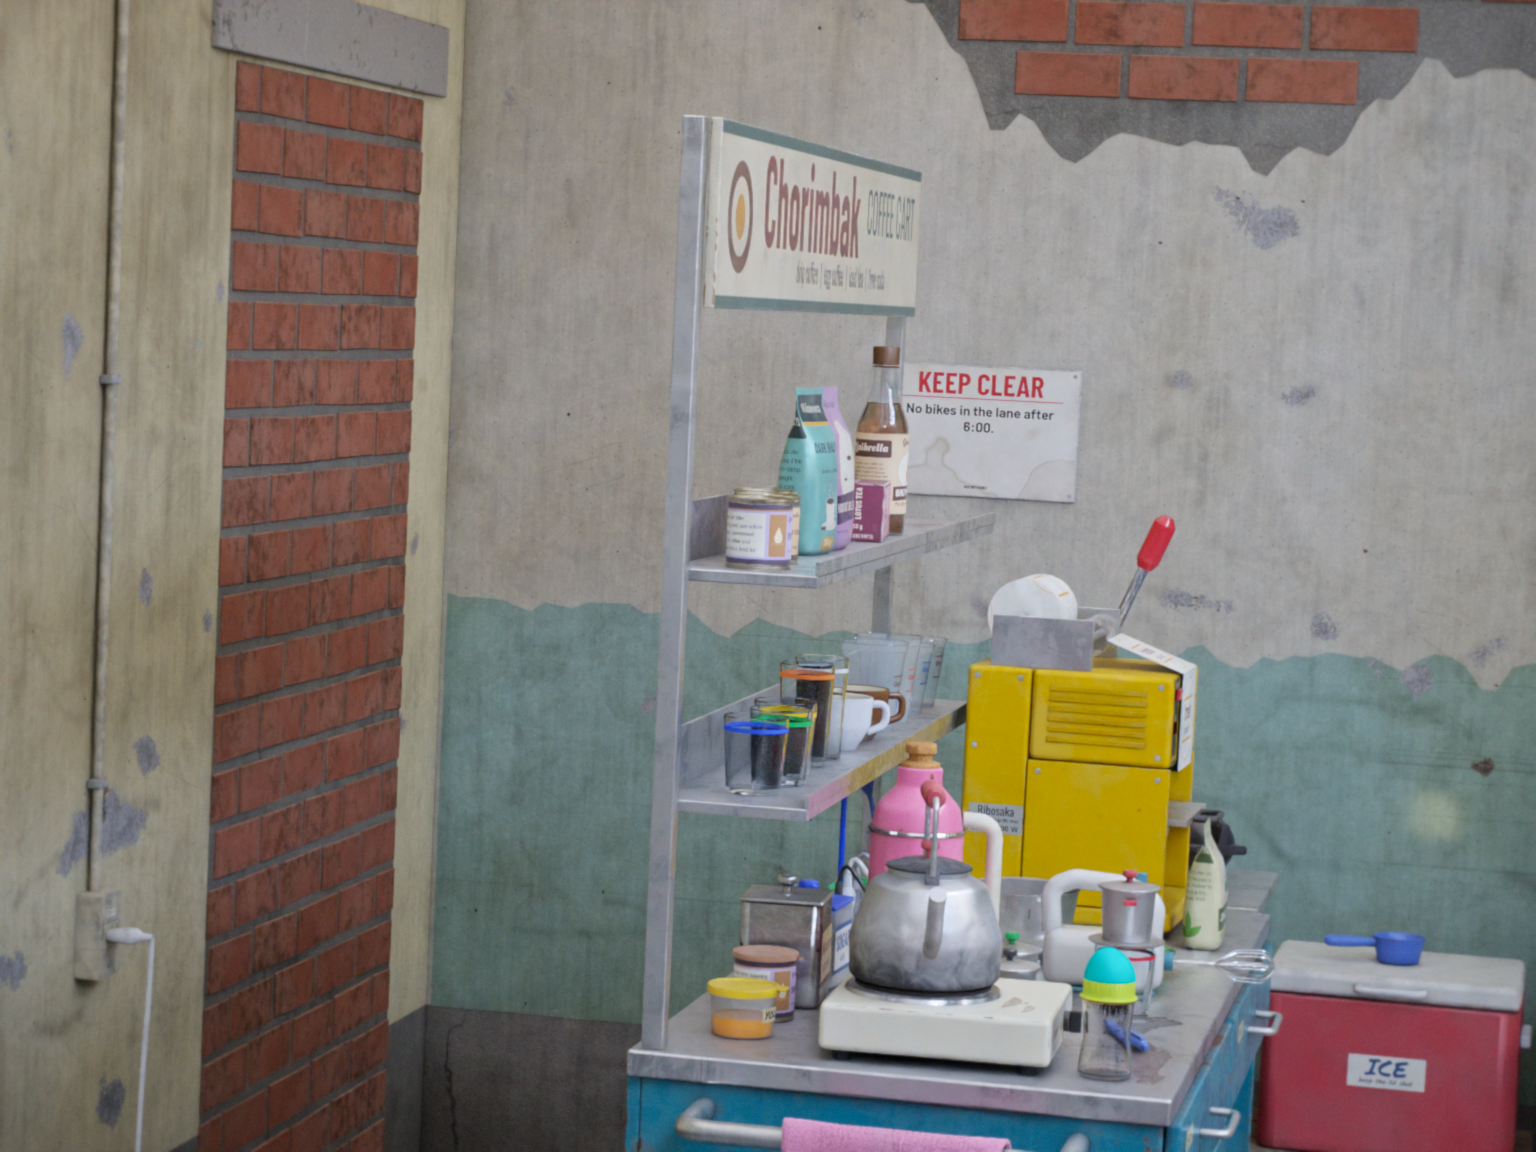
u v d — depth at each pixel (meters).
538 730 6.380
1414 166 5.987
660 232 6.276
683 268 3.964
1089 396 6.129
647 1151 4.034
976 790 4.943
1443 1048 5.644
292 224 5.531
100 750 4.894
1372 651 6.052
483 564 6.384
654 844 4.013
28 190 4.592
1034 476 6.154
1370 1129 5.679
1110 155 6.096
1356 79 5.995
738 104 6.231
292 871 5.714
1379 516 6.035
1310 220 6.030
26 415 4.629
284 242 5.510
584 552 6.342
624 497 6.320
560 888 6.390
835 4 6.183
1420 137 5.982
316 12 5.554
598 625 6.344
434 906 6.444
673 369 3.974
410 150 6.063
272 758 5.590
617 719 6.347
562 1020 6.405
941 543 4.760
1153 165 6.081
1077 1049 4.140
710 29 6.233
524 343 6.342
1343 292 6.025
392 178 5.984
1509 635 6.001
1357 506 6.042
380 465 6.016
